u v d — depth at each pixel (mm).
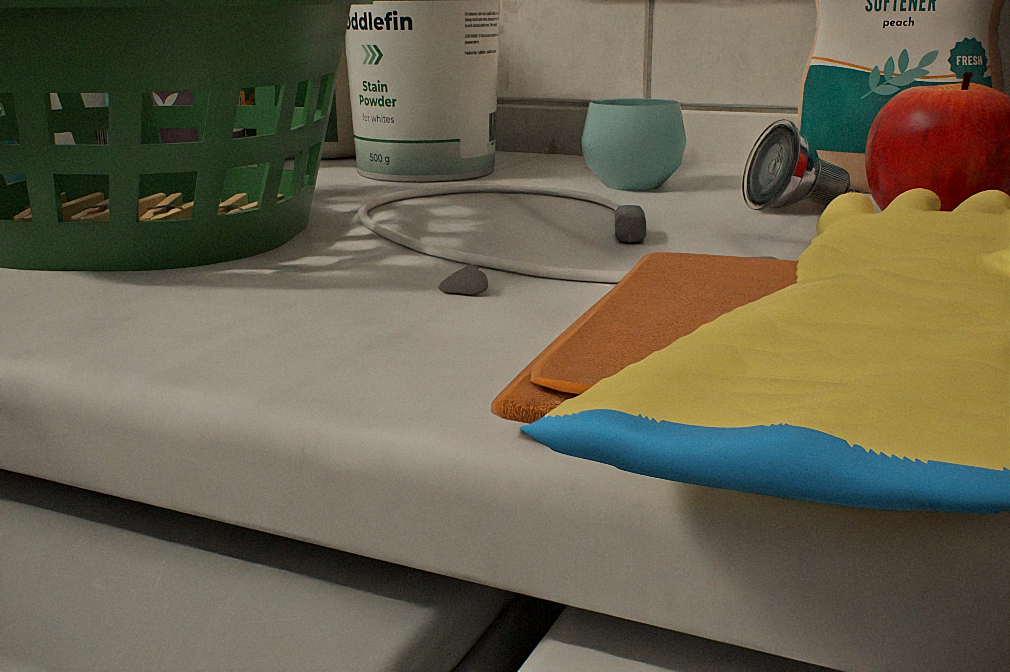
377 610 288
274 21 427
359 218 544
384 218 558
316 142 517
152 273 447
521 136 796
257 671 262
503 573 269
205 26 407
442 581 302
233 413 300
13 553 320
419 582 302
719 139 734
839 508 235
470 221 548
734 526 240
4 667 266
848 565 229
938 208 444
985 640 220
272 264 461
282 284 427
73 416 322
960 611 221
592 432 216
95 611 289
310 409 295
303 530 295
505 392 276
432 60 642
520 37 775
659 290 353
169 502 315
